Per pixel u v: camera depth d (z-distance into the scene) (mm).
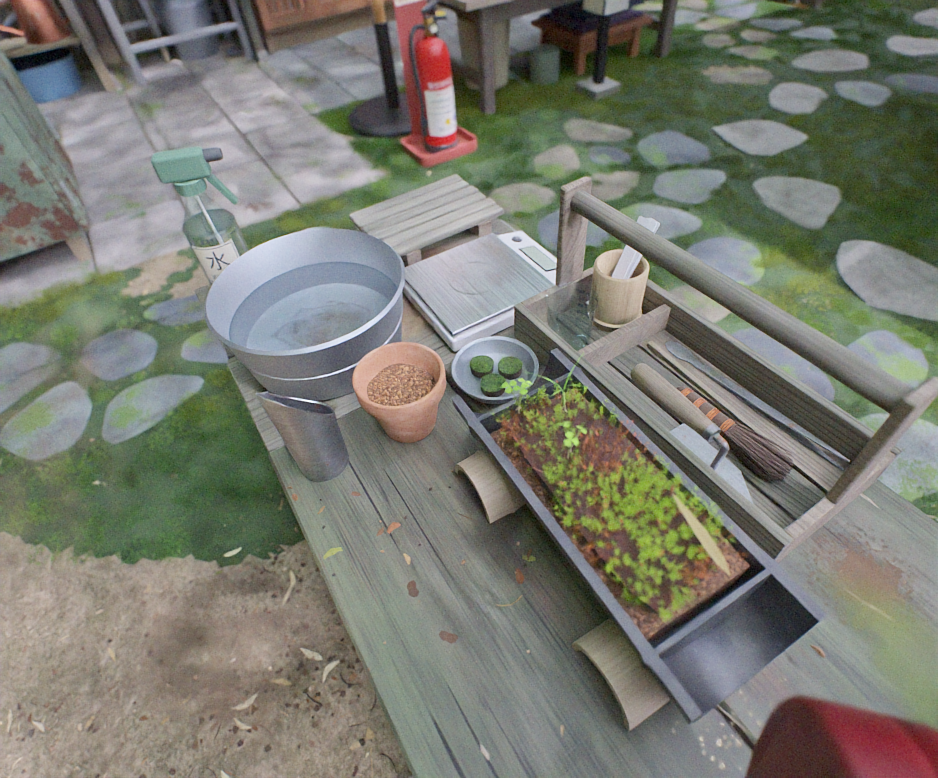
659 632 377
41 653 954
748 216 1675
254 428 1249
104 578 1038
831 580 455
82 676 924
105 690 907
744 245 1590
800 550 474
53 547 1088
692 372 602
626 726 395
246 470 1178
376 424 596
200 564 1044
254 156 2181
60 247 1823
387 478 550
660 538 380
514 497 507
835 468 513
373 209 903
